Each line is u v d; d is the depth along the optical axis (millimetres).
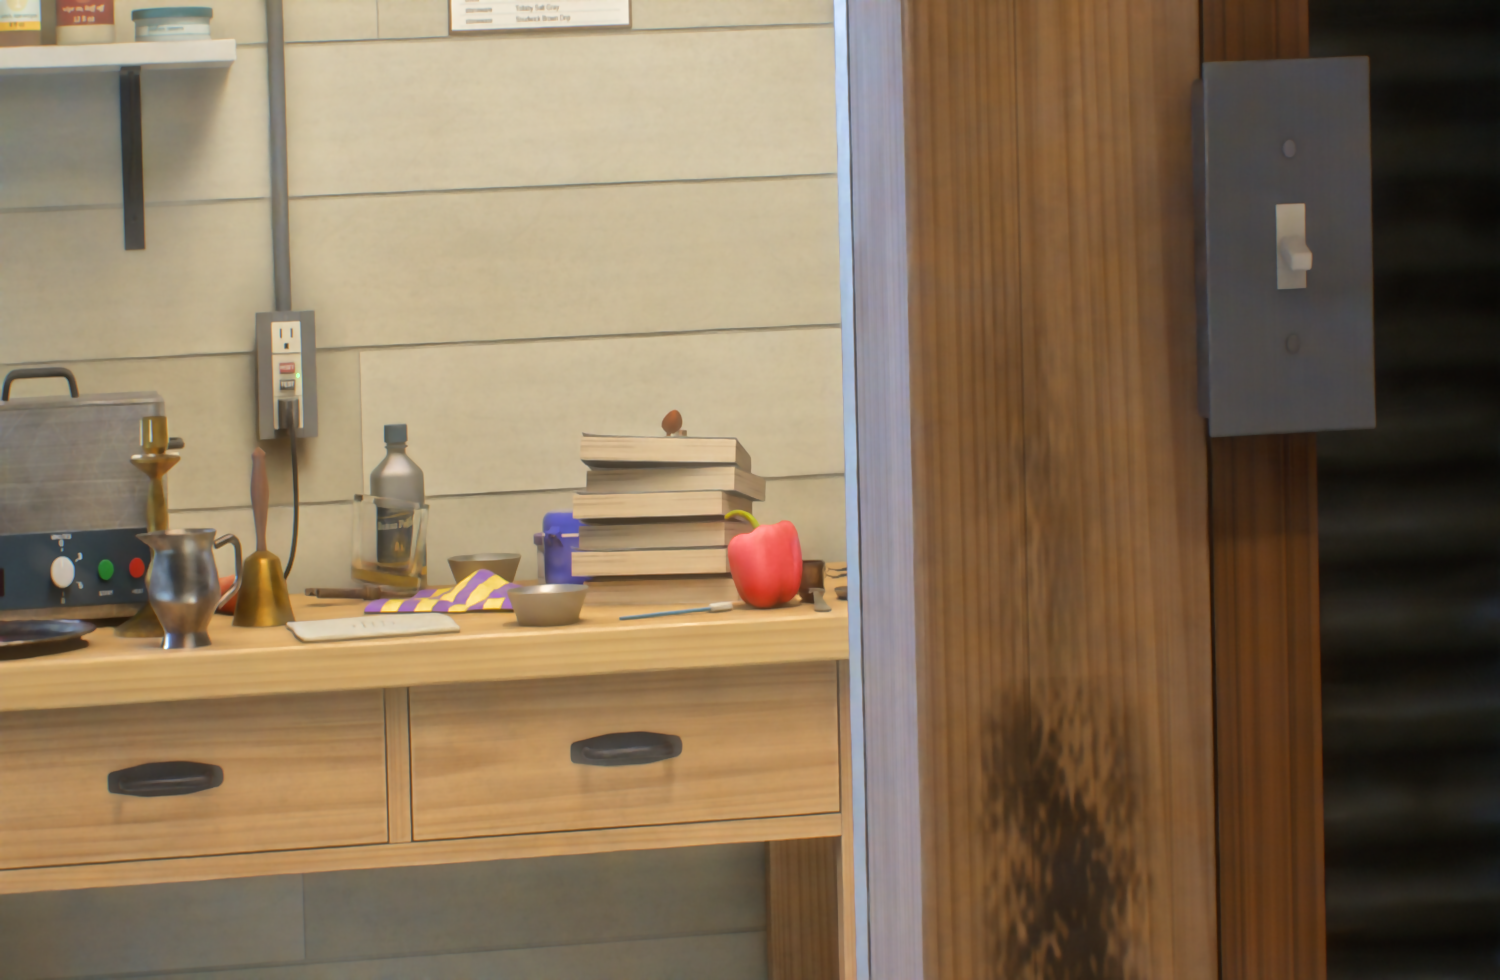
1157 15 1655
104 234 4782
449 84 4843
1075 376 1655
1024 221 1649
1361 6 1770
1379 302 1776
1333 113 1625
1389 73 1768
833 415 4935
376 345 4840
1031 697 1657
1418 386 1780
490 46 4850
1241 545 1669
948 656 1651
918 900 1660
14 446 4476
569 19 4862
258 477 4453
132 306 4791
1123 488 1660
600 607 4490
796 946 4853
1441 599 1783
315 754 4266
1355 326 1629
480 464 4866
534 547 4880
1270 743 1674
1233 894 1674
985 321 1648
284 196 4798
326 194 4824
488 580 4616
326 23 4816
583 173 4874
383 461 4766
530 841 4309
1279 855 1677
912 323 1644
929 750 1651
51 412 4481
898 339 1665
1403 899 1782
